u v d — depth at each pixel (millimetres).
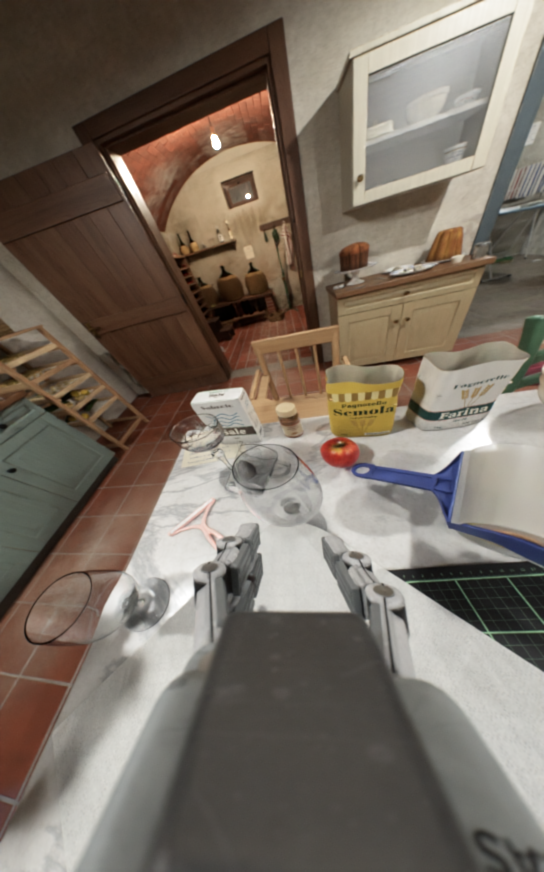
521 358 321
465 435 402
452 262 1425
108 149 1342
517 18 849
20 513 1209
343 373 406
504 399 446
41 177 1339
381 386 342
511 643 210
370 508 341
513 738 174
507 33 875
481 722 182
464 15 848
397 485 359
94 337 2131
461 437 401
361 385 343
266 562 315
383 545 299
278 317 4094
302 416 689
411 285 1497
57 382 1813
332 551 136
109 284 1792
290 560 310
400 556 285
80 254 1634
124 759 211
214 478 462
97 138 1273
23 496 1236
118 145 1353
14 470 1196
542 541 213
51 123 1242
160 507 436
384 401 367
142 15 998
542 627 213
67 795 203
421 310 1627
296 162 1311
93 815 192
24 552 1191
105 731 228
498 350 345
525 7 833
